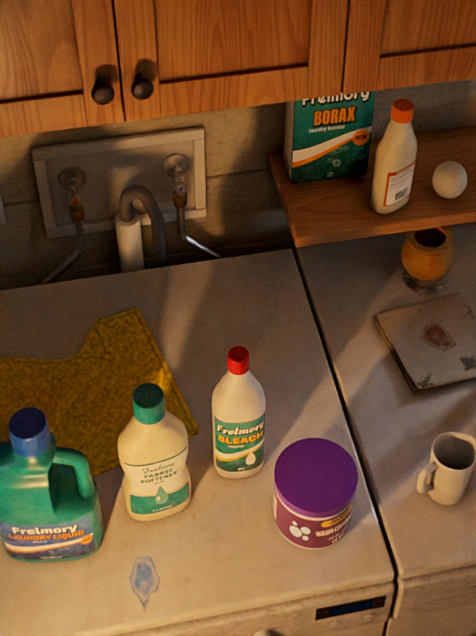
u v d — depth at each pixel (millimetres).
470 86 1985
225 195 2052
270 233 2150
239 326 1921
